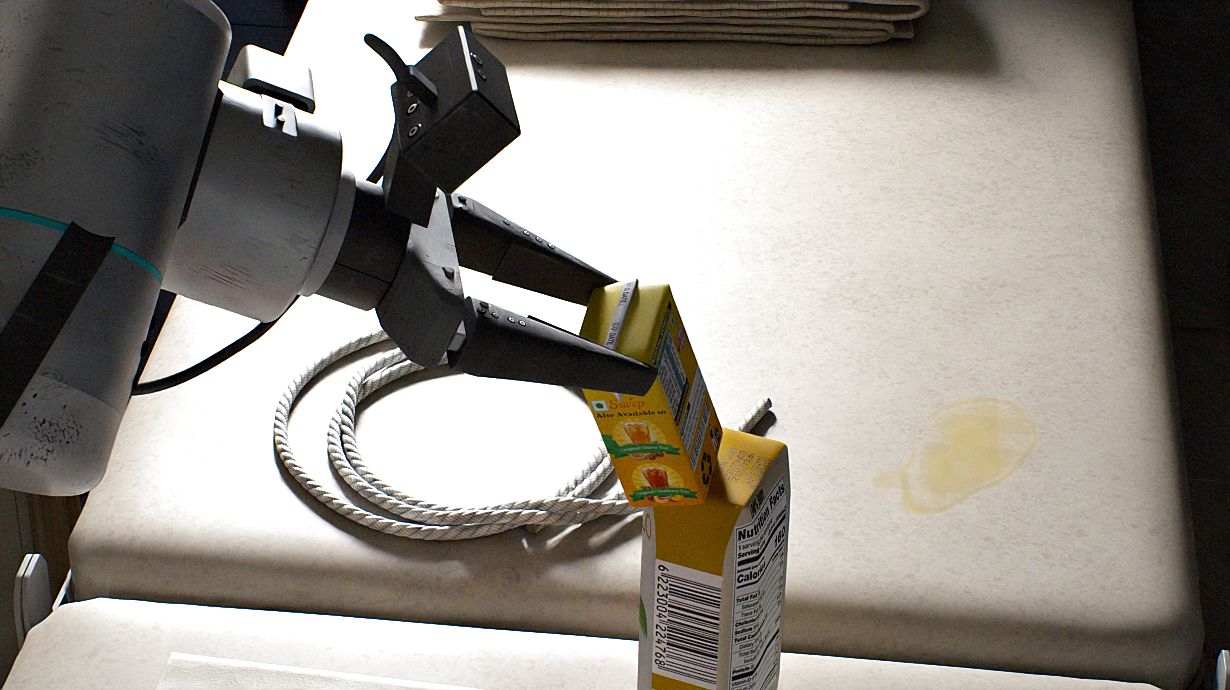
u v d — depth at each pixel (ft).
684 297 6.250
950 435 5.782
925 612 5.330
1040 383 5.981
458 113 3.955
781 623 4.855
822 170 6.735
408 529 5.462
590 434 5.805
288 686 5.093
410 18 7.390
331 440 5.707
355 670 5.138
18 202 3.504
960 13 7.463
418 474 5.661
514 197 6.604
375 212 4.095
